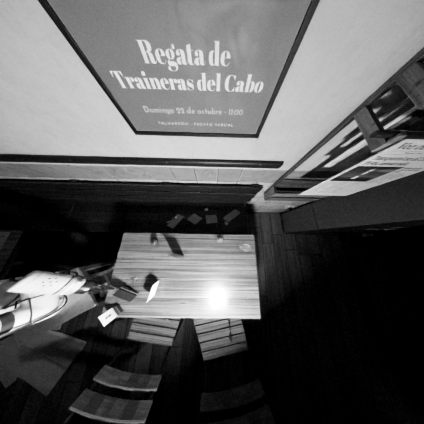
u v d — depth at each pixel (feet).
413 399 3.684
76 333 4.041
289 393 3.675
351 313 4.371
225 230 3.765
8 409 3.462
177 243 2.697
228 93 1.050
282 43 0.779
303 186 2.740
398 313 4.399
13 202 3.933
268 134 1.472
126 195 3.432
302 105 1.151
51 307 1.699
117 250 4.921
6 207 3.874
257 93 1.047
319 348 4.035
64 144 1.688
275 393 3.670
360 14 0.685
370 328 4.238
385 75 0.934
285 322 4.248
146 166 2.172
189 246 2.681
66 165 2.183
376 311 4.406
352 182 1.689
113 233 5.141
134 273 2.486
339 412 3.566
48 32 0.764
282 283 4.644
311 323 4.253
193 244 2.697
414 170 1.384
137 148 1.739
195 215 3.899
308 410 3.568
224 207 4.017
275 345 4.038
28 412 3.451
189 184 2.859
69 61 0.889
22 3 0.670
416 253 5.109
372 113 1.062
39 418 3.418
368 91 1.035
